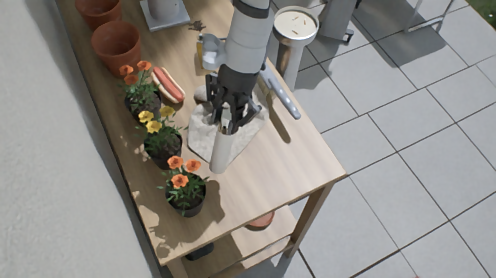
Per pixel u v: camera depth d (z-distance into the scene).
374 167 1.963
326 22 2.211
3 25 0.398
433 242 1.788
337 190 1.893
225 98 0.788
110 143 1.488
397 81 2.237
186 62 1.155
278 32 1.480
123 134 1.028
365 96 2.176
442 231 1.815
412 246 1.775
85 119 0.925
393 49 2.356
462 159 2.008
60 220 0.318
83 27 1.204
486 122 2.128
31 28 0.616
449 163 1.993
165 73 1.093
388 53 2.338
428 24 2.449
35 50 0.567
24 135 0.315
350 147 2.013
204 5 1.274
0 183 0.217
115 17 1.120
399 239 1.789
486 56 2.369
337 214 1.834
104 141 1.270
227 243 1.483
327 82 2.212
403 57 2.328
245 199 0.955
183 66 1.147
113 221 0.652
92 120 1.134
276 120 1.071
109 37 1.091
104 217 0.570
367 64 2.289
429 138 2.060
